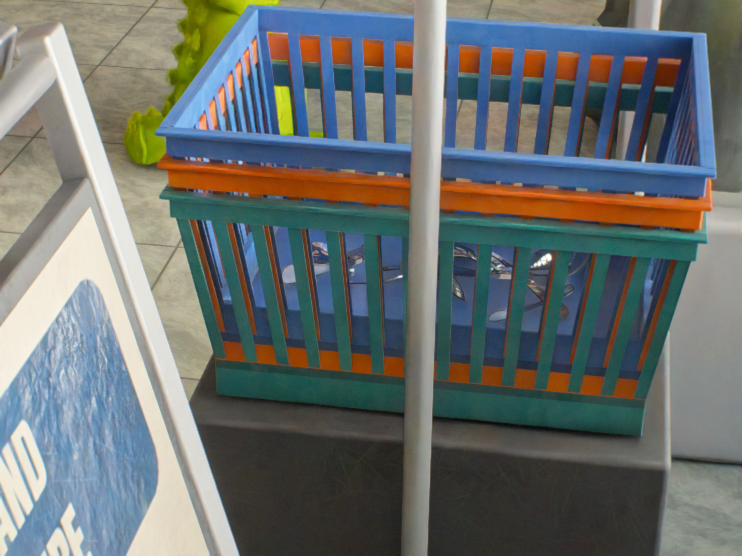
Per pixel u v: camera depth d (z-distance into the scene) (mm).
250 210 1182
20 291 678
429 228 1128
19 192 2345
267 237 1201
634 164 1113
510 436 1255
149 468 787
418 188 1114
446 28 1387
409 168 1144
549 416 1254
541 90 1400
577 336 1210
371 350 1247
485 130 1415
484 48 1390
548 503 1255
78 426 715
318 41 1413
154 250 2183
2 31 745
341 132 2561
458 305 1328
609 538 1262
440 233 1165
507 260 1402
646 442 1249
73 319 724
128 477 760
